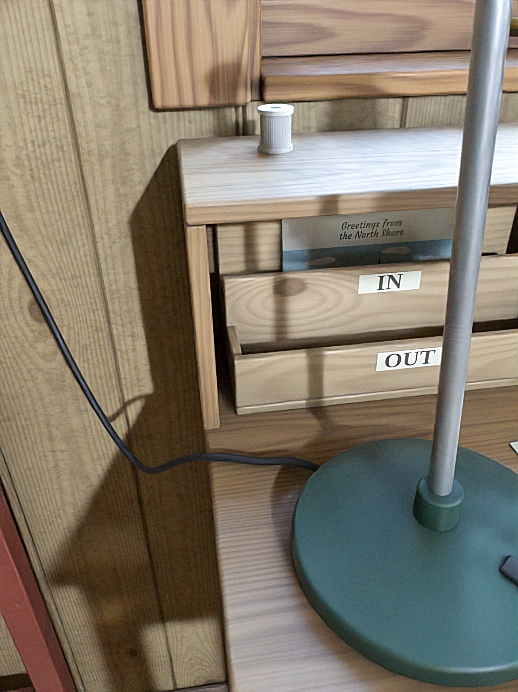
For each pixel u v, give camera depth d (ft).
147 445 2.108
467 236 0.761
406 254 1.642
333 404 1.454
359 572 0.977
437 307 1.564
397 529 1.024
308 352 1.361
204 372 1.289
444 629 0.896
